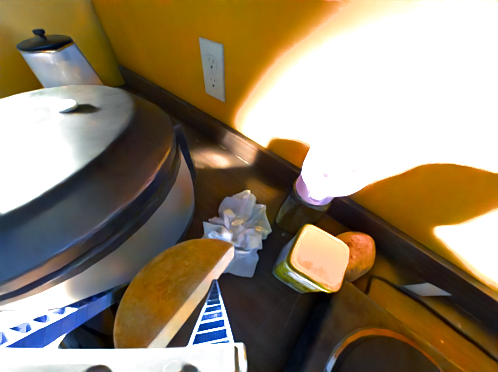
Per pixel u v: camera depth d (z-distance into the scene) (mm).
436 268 285
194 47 351
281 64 261
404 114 201
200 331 90
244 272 295
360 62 198
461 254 256
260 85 310
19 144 136
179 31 348
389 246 327
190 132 528
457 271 267
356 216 336
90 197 136
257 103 341
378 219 315
